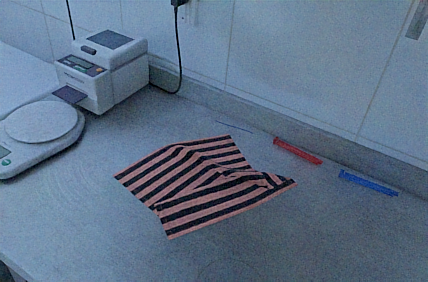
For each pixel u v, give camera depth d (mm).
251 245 618
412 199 734
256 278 572
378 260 616
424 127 687
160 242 608
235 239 625
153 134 823
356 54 684
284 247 621
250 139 838
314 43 716
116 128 829
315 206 698
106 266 567
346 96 738
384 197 731
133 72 897
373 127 742
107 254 583
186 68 926
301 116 819
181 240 614
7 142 728
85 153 757
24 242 587
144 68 930
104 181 702
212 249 606
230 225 647
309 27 704
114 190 687
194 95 923
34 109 801
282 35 742
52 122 771
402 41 631
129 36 895
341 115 765
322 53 717
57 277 546
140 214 649
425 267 613
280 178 743
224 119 890
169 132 833
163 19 883
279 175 748
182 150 769
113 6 948
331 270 594
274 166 775
